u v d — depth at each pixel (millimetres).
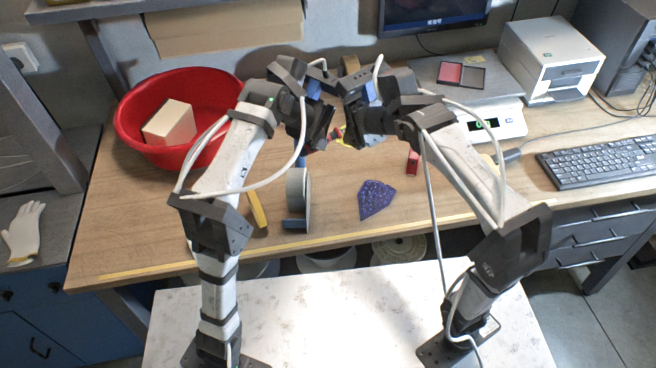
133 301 1245
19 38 1337
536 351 931
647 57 1288
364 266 1729
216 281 750
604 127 1330
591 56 1294
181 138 1300
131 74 1493
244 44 1229
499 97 1293
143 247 1107
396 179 1224
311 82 892
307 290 1048
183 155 1197
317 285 1056
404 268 1077
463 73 1367
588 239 1397
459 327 846
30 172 1373
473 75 1358
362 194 1183
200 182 685
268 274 1602
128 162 1314
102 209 1196
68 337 1455
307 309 1016
